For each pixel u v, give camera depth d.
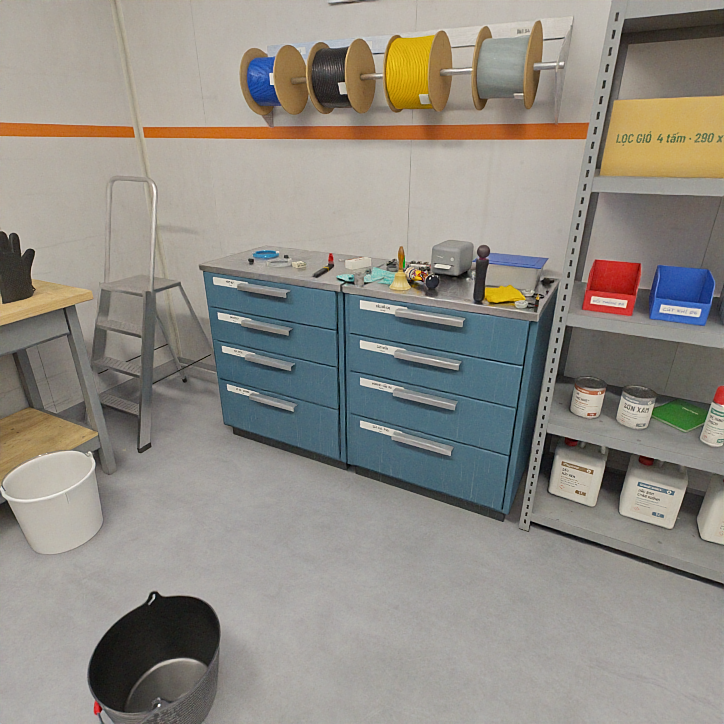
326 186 2.368
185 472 2.386
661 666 1.524
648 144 1.419
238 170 2.567
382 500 2.202
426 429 2.013
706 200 1.721
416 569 1.852
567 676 1.493
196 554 1.919
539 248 2.027
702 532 1.854
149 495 2.234
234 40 2.310
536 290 1.874
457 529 2.041
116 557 1.907
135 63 2.617
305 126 2.303
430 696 1.437
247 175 2.553
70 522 1.896
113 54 2.571
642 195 1.799
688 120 1.361
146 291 2.422
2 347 1.834
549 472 2.228
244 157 2.521
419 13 1.915
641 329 1.553
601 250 1.926
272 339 2.221
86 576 1.827
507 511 2.001
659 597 1.749
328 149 2.293
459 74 1.760
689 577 1.829
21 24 2.191
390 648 1.569
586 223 1.911
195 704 1.288
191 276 3.012
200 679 1.258
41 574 1.837
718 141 1.348
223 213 2.718
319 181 2.375
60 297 1.948
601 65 1.355
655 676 1.496
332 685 1.464
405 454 2.113
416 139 2.092
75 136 2.476
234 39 2.308
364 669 1.508
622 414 1.787
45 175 2.387
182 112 2.595
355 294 1.939
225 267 2.199
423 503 2.184
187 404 2.992
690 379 1.951
